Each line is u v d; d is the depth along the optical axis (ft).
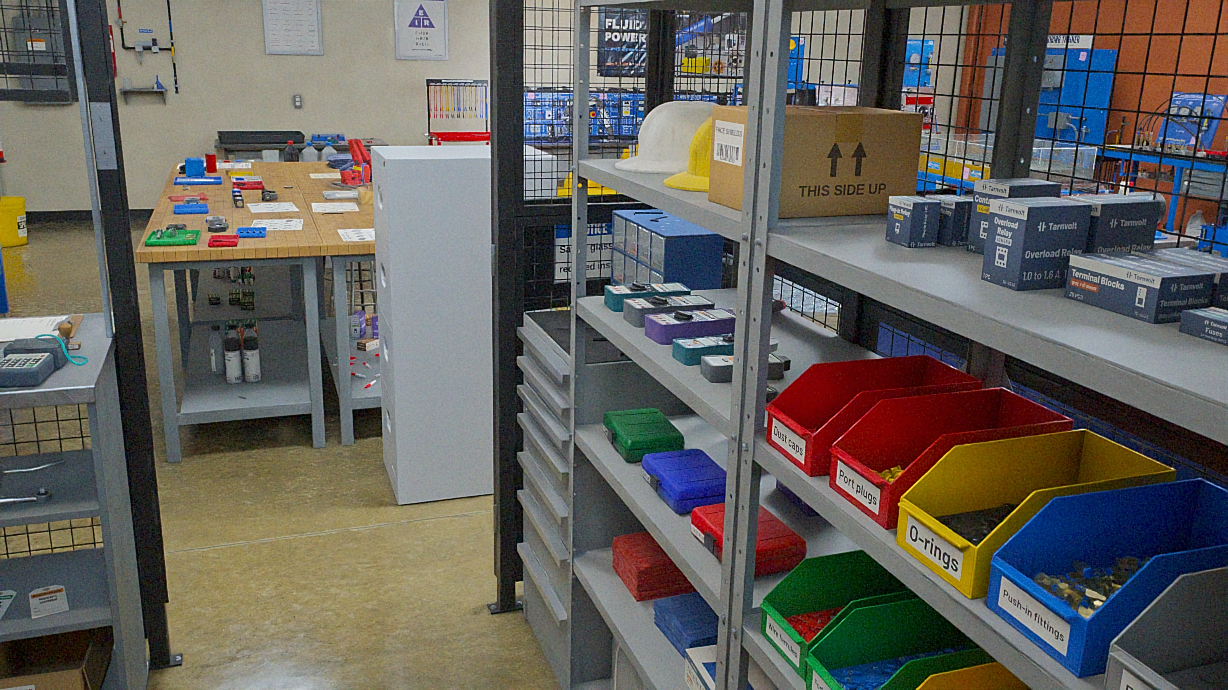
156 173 32.056
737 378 5.313
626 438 7.564
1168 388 2.824
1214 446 4.429
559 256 10.267
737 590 5.493
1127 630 3.134
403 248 12.289
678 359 6.457
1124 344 3.176
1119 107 33.919
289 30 32.220
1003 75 5.297
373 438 15.312
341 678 9.611
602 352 8.610
